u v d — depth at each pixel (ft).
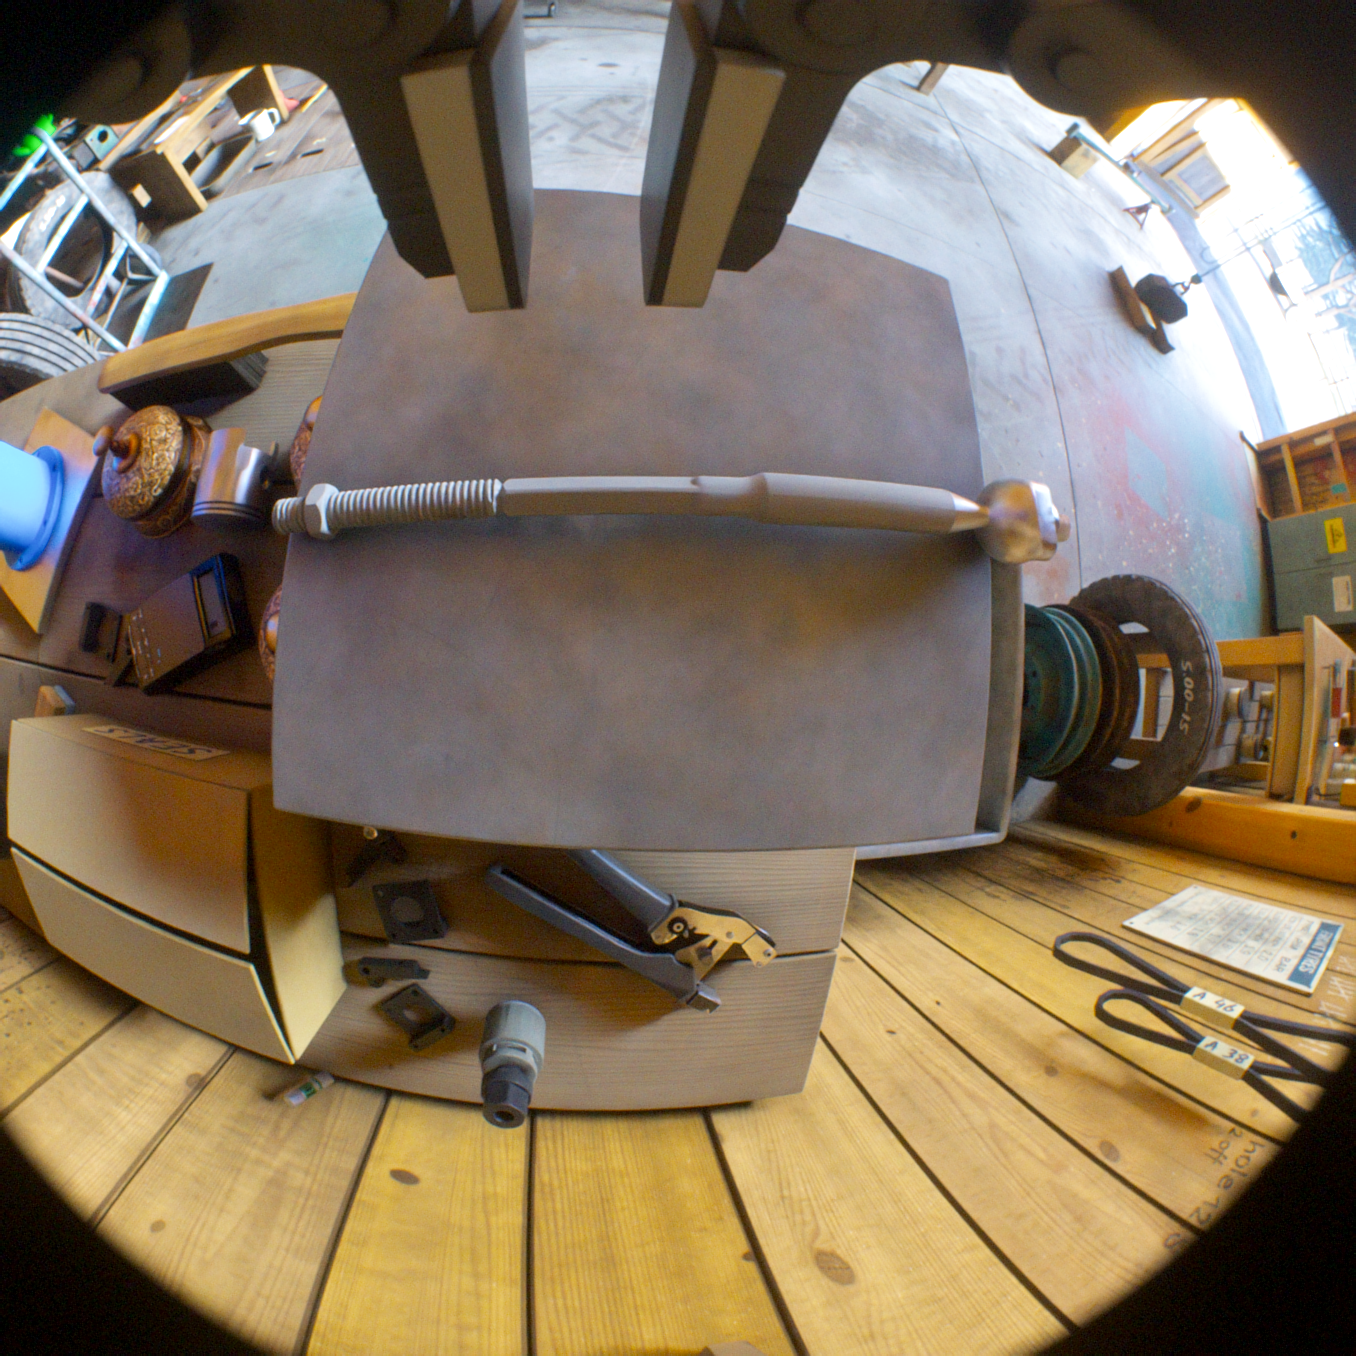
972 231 4.831
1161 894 2.122
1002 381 4.657
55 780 0.595
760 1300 0.445
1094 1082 0.882
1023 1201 0.533
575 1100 1.066
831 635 0.603
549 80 4.138
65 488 0.872
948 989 1.744
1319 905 0.974
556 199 0.584
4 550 0.726
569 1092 1.065
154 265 3.014
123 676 0.934
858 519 0.543
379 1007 1.015
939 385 0.648
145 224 3.276
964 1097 1.051
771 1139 1.016
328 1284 0.303
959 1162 0.773
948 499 0.545
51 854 0.549
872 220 4.564
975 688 0.630
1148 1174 0.370
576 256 0.584
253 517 0.925
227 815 0.678
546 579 0.563
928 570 0.627
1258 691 4.552
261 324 0.833
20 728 0.589
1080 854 3.226
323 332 0.862
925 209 4.728
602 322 0.584
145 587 0.972
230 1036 0.641
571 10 4.290
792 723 0.592
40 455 0.817
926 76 4.706
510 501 0.510
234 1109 0.719
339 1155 0.730
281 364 1.046
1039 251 5.058
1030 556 0.557
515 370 0.567
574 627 0.565
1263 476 6.191
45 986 0.637
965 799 0.623
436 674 0.543
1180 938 1.508
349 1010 1.001
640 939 1.113
